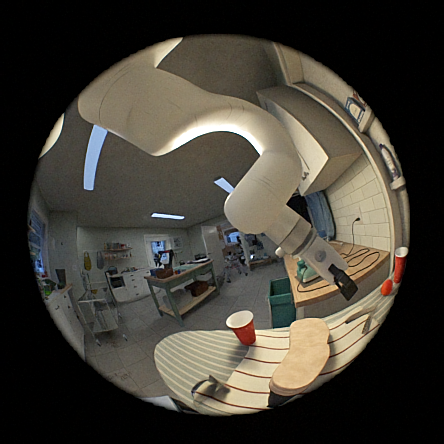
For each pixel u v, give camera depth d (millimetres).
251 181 124
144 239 3569
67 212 731
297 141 441
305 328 128
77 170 443
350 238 443
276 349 132
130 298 1968
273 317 657
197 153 1250
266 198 117
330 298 222
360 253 254
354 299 135
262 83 341
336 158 235
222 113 58
